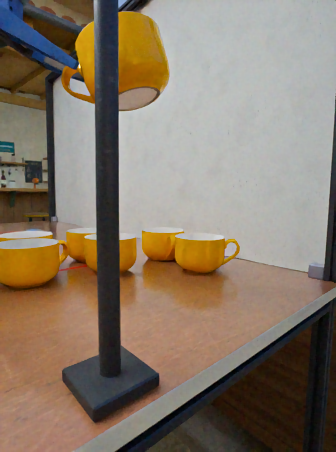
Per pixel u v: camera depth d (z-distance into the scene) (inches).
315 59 21.47
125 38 11.41
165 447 42.54
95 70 7.84
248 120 26.35
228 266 24.83
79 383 8.42
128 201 42.56
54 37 123.03
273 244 25.14
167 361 10.41
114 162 8.12
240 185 27.52
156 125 36.18
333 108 20.76
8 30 12.06
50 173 64.14
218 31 27.99
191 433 45.18
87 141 51.75
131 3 36.49
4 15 11.91
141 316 14.33
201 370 9.89
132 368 9.21
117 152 8.21
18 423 7.47
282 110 23.67
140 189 39.85
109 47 7.70
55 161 64.28
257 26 24.96
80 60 12.53
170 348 11.32
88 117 50.86
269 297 17.21
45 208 159.03
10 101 220.57
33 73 173.98
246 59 26.00
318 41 21.22
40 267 17.96
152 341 11.86
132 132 40.63
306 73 22.02
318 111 21.60
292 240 23.86
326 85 21.04
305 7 21.70
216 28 28.16
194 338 12.15
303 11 21.83
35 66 163.48
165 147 35.12
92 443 7.02
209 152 29.95
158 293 17.76
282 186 24.16
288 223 24.00
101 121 7.89
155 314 14.59
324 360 20.66
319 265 21.14
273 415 37.59
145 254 26.90
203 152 30.69
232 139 27.71
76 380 8.55
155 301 16.40
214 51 28.55
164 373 9.70
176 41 32.51
